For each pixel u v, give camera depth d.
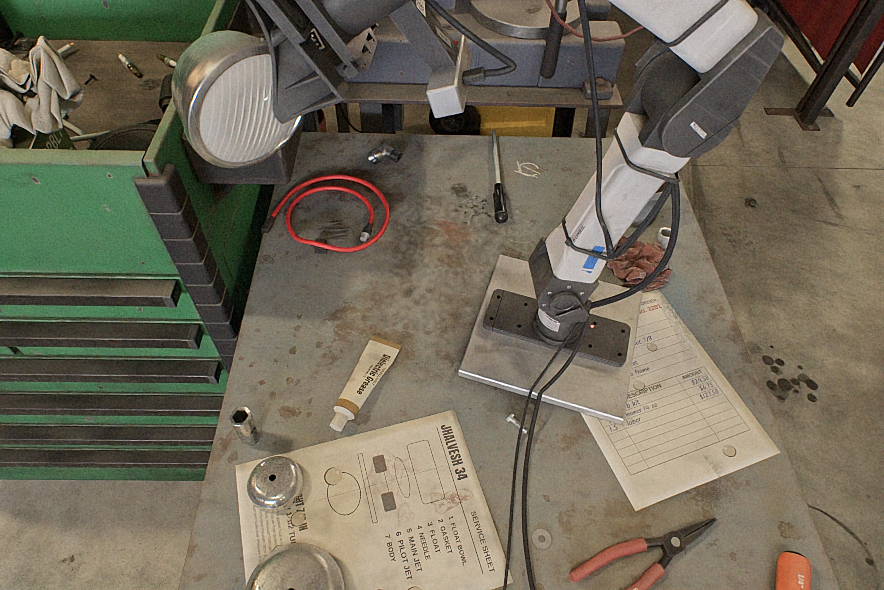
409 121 2.590
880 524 1.569
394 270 0.903
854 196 2.379
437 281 0.893
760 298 2.036
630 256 0.914
